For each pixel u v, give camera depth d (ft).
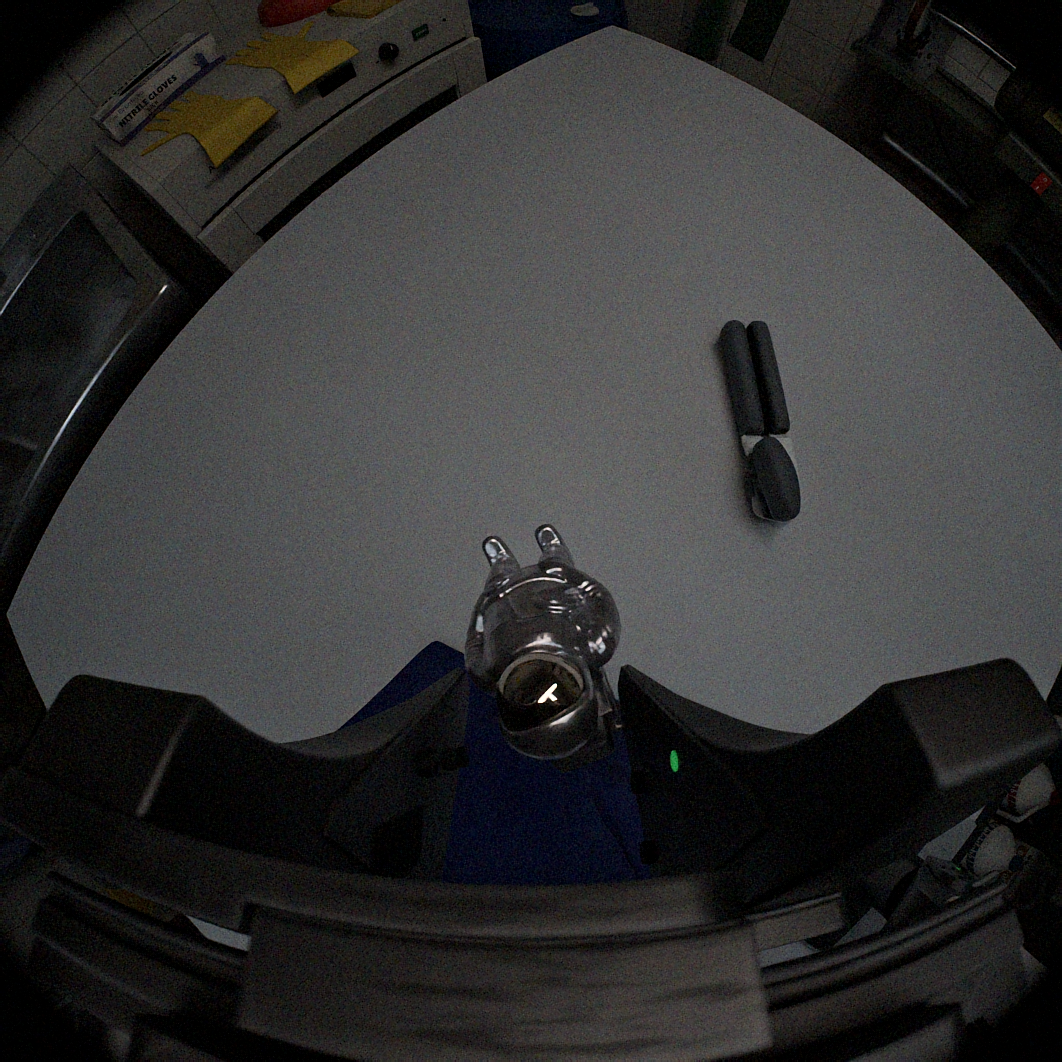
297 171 1.872
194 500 1.409
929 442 1.290
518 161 1.526
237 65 1.514
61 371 2.277
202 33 1.340
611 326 1.399
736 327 1.254
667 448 1.337
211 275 3.270
